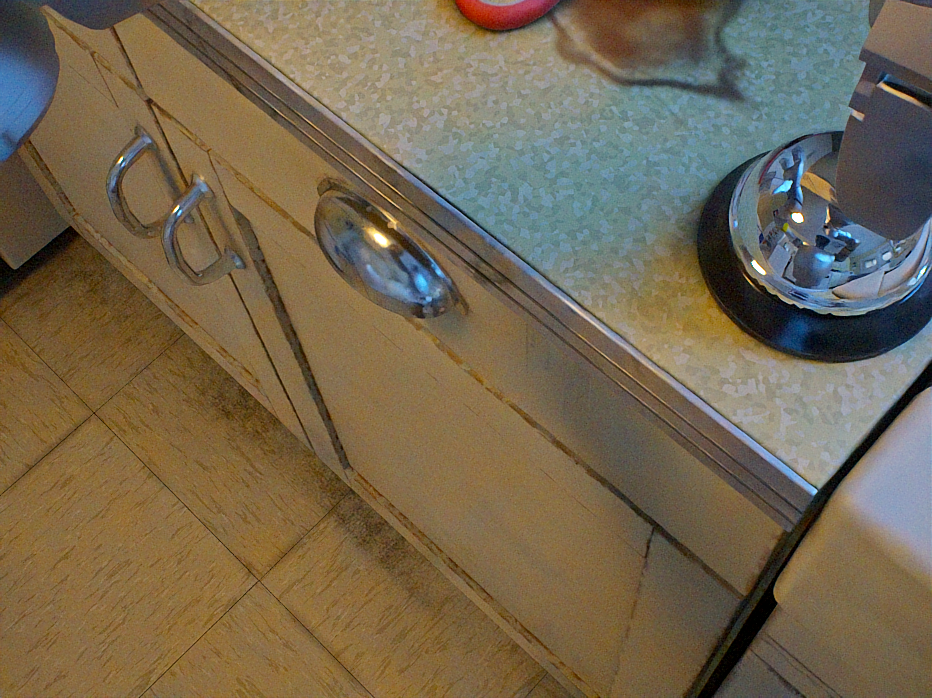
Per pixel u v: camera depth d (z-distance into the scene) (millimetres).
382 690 1248
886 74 231
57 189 1297
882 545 354
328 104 445
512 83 443
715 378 384
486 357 582
